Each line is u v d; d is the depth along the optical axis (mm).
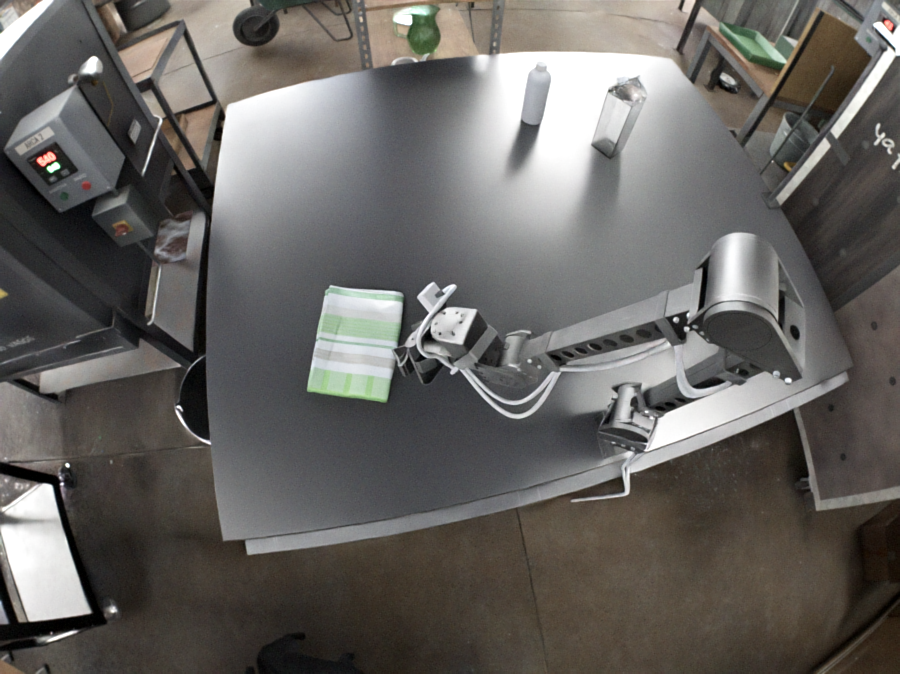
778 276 338
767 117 2370
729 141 1161
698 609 1330
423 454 817
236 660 1249
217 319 911
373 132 1113
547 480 801
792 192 1278
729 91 2413
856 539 1367
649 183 1065
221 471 794
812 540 1392
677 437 828
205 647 1256
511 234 991
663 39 2649
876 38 672
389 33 1632
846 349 903
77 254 862
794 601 1298
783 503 1464
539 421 841
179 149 1808
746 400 854
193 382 1459
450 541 1451
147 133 1216
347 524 768
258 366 874
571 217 1013
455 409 849
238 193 1041
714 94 2402
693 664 1244
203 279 1810
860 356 1078
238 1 2909
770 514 1451
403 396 856
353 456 814
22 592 1059
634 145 1118
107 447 1522
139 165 1178
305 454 813
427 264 960
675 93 1236
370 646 1305
